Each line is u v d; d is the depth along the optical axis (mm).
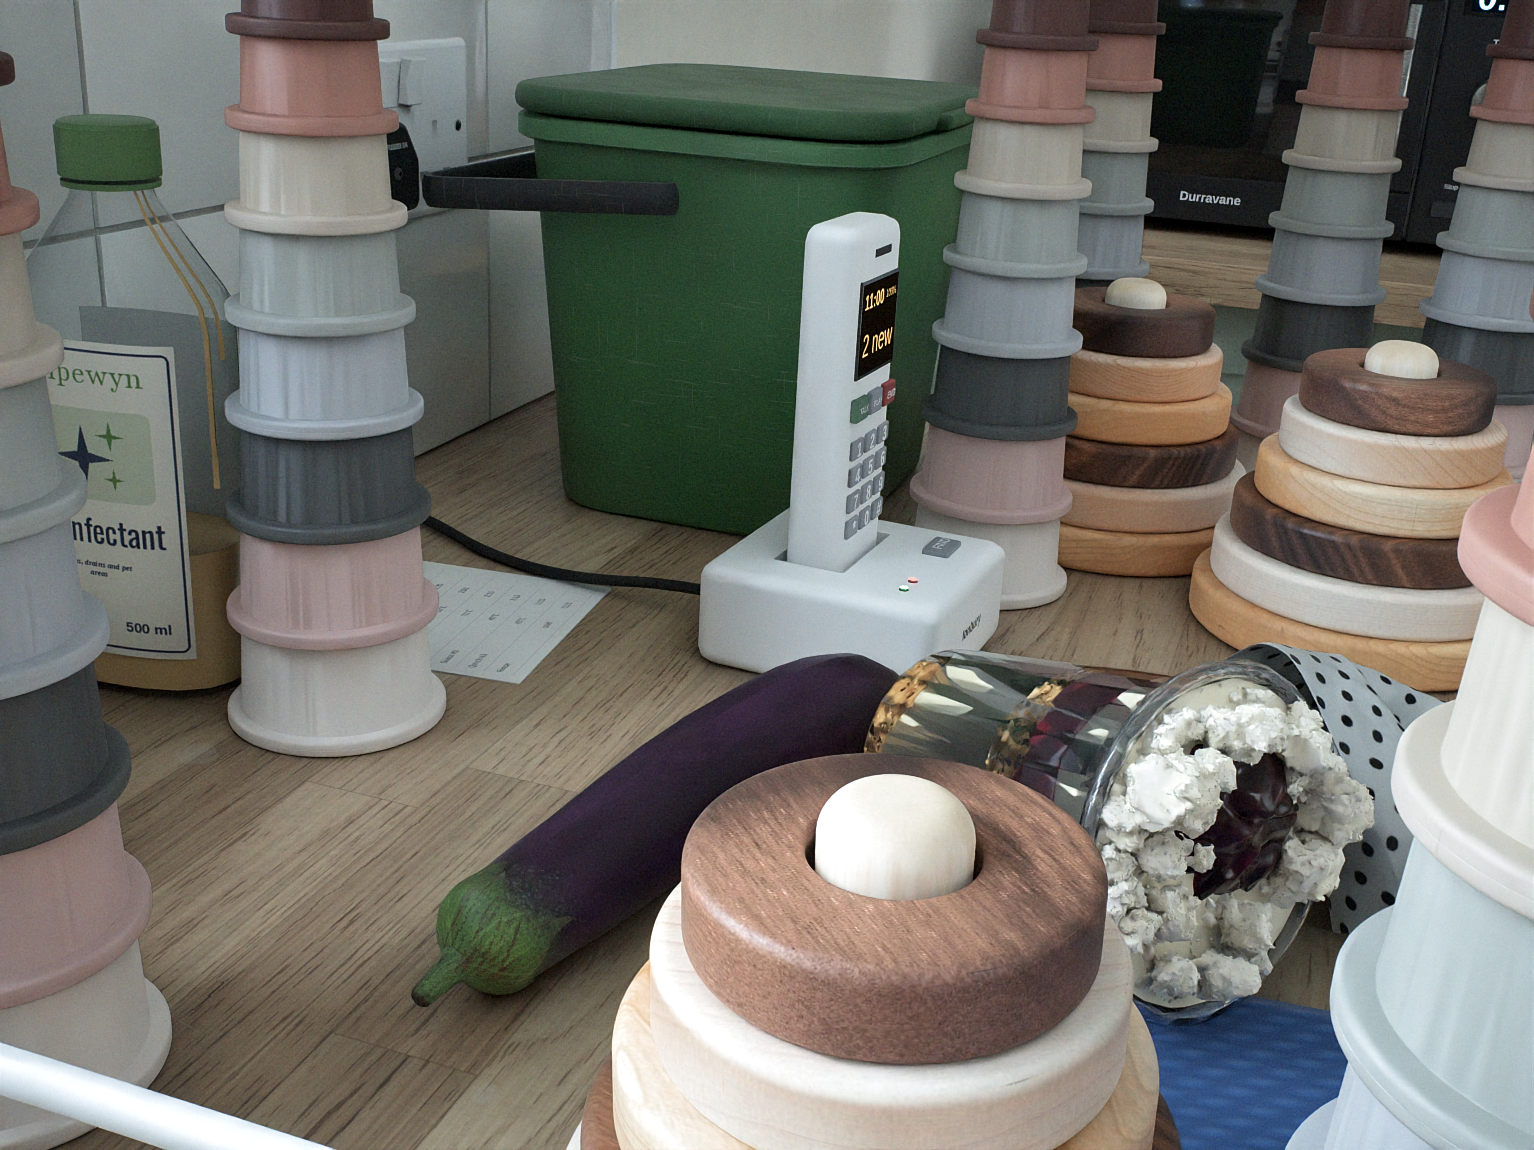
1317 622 662
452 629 667
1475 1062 184
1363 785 435
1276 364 842
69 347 554
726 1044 273
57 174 606
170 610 582
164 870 491
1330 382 665
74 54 604
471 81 866
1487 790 181
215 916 469
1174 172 1731
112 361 552
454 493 829
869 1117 264
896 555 654
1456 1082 187
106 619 375
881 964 262
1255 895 442
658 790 469
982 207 678
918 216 781
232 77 688
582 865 444
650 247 748
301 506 538
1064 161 669
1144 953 419
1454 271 795
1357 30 793
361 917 472
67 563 362
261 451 537
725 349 754
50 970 369
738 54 1224
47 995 368
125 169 544
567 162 748
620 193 722
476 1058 416
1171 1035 437
